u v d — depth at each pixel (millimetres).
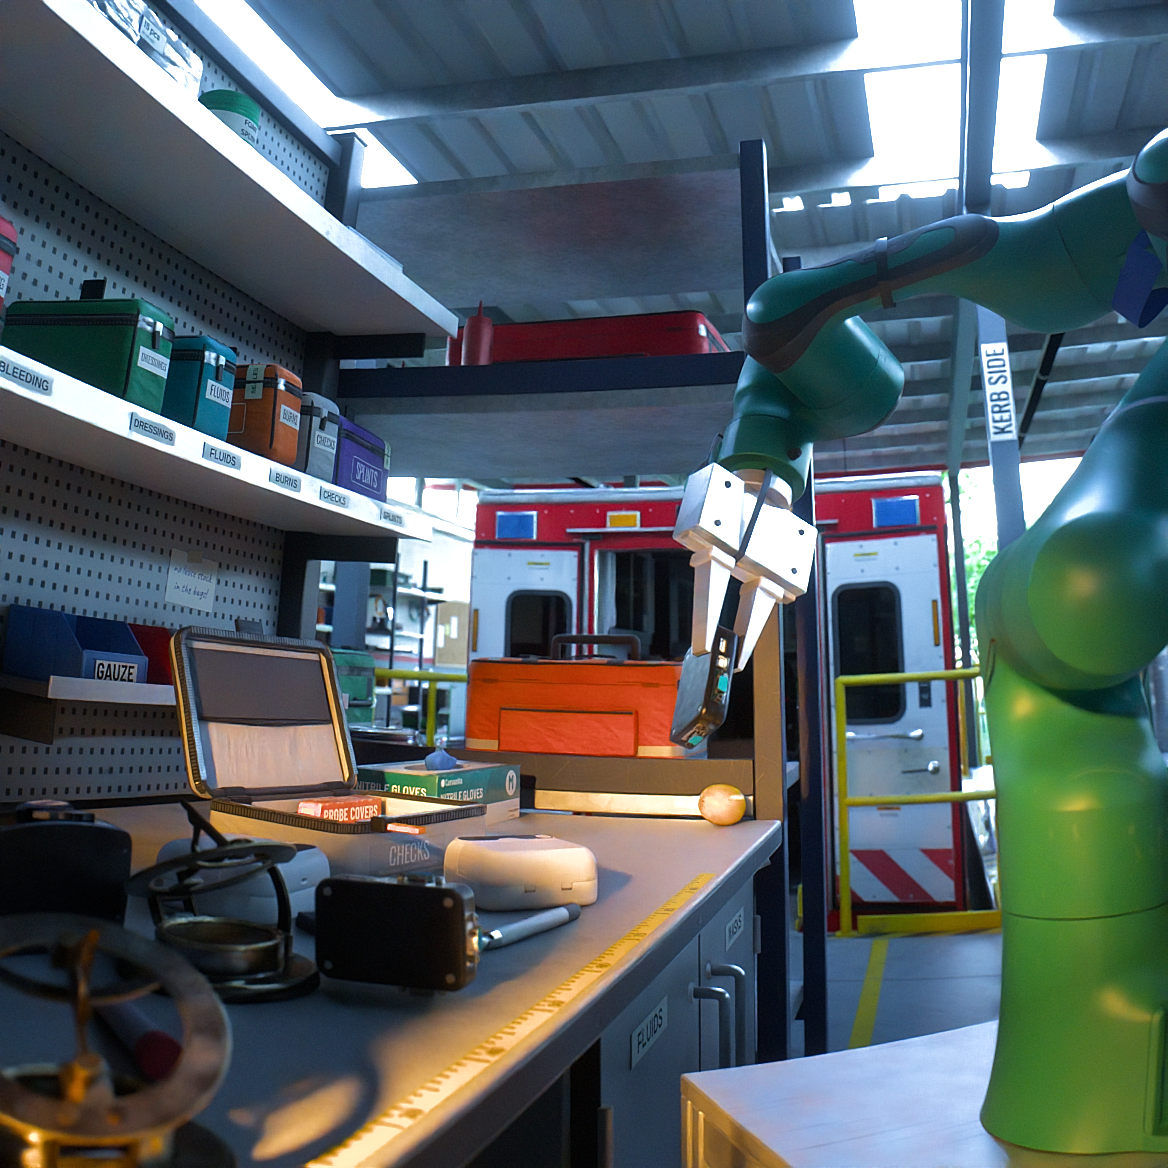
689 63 4555
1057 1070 481
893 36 4410
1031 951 531
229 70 1590
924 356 8171
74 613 1106
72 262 1214
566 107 4651
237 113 1301
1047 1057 489
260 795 903
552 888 773
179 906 640
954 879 4181
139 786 1137
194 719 878
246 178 1220
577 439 1862
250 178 1210
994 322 4679
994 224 954
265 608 1487
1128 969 502
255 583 1476
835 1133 508
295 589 1531
